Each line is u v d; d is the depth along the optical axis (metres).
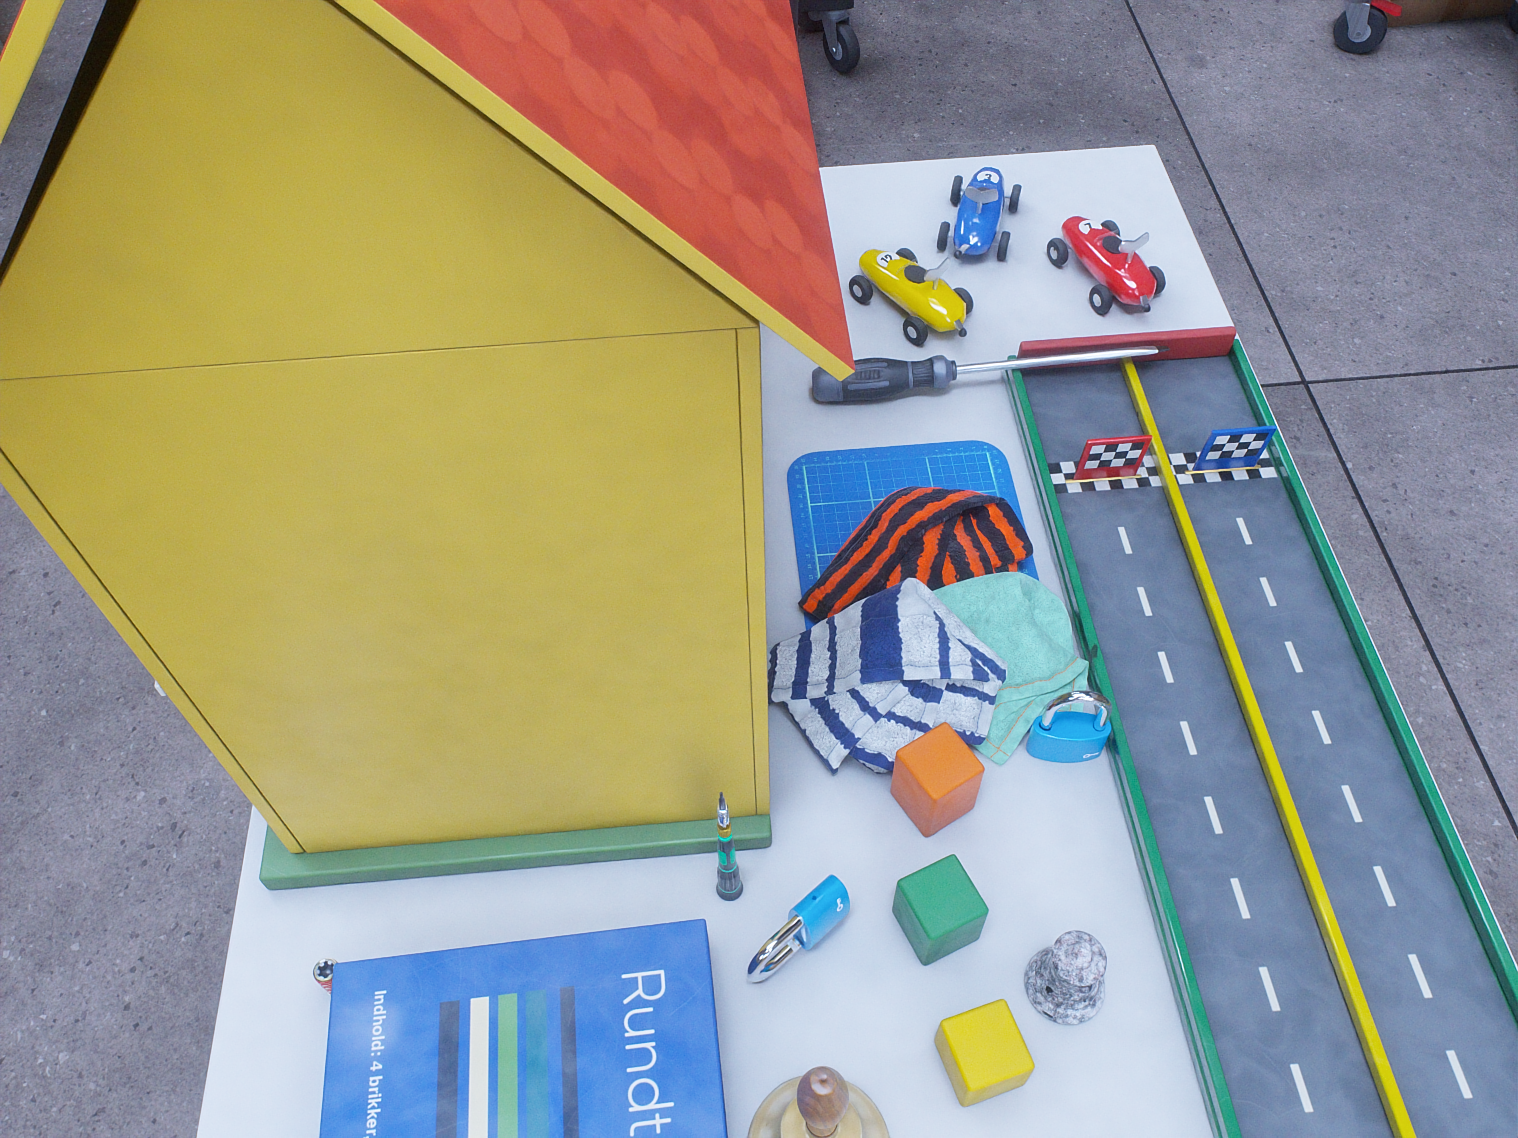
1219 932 0.782
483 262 0.442
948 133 2.497
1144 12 2.734
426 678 0.657
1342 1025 0.748
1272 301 2.196
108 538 0.546
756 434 0.526
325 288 0.446
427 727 0.698
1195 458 1.008
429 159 0.407
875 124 2.519
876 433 1.046
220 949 1.556
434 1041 0.715
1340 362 2.107
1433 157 2.421
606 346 0.479
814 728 0.862
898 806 0.848
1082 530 0.967
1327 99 2.536
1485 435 2.006
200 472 0.517
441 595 0.599
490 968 0.739
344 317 0.457
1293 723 0.866
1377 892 0.795
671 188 0.420
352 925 0.807
